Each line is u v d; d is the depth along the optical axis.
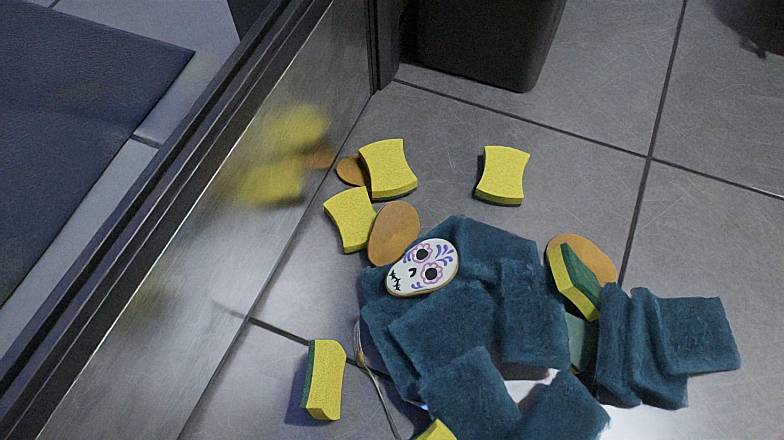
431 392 0.630
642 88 0.931
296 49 0.606
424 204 0.826
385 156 0.826
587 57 0.967
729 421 0.673
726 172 0.848
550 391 0.632
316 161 0.776
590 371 0.704
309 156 0.745
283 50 0.579
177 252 0.516
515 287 0.679
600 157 0.864
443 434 0.602
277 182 0.675
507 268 0.680
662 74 0.946
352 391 0.695
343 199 0.800
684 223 0.806
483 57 0.891
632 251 0.785
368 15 0.783
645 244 0.790
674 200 0.825
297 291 0.761
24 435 0.406
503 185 0.809
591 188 0.837
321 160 0.793
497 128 0.894
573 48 0.978
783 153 0.864
